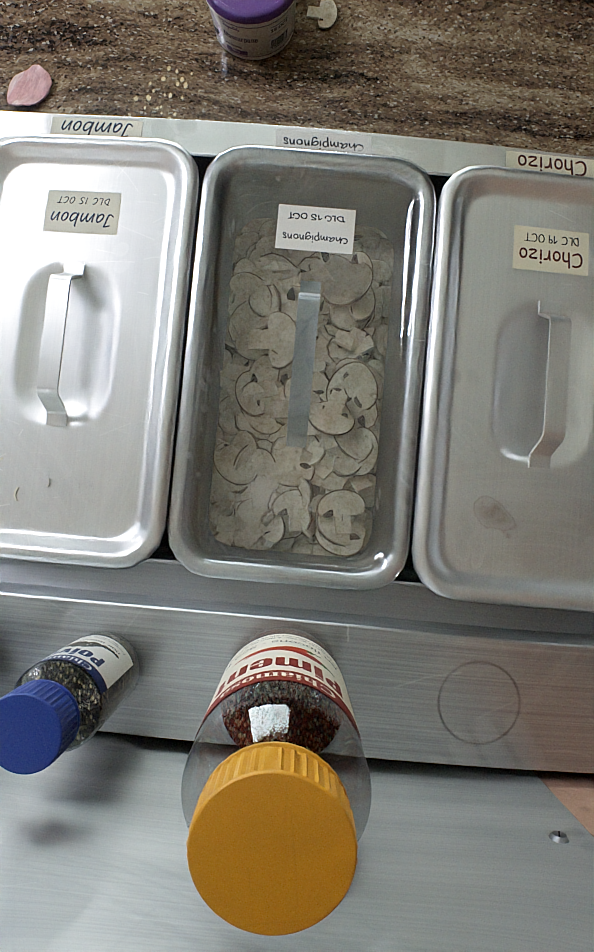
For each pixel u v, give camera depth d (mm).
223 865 195
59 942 214
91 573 448
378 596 445
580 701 394
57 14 700
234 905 195
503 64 690
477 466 436
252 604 445
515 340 445
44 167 453
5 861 256
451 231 438
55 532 437
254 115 689
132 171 452
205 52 695
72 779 341
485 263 445
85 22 699
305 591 445
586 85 687
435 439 429
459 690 395
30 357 448
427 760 393
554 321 418
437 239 440
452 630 413
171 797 333
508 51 690
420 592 444
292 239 447
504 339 443
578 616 442
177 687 397
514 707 394
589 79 687
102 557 427
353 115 688
